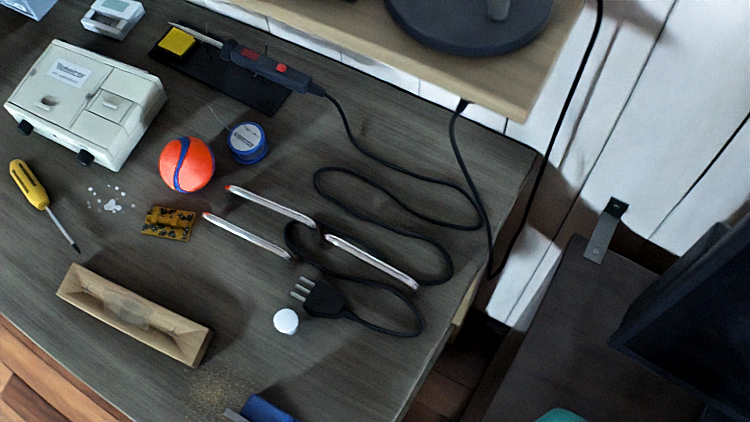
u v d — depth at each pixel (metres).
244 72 0.809
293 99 0.796
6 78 0.837
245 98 0.792
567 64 0.608
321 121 0.781
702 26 0.471
